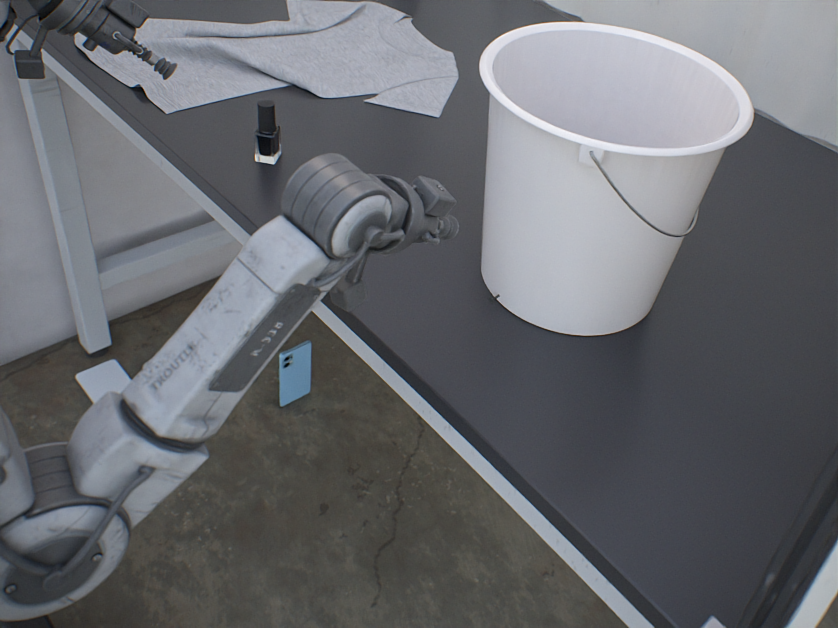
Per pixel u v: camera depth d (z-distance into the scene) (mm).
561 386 831
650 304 921
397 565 1516
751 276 1031
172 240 1806
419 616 1451
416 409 860
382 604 1458
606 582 718
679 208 804
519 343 872
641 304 896
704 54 1456
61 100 1460
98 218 1735
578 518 713
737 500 755
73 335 1843
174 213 1863
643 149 718
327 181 621
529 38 899
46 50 1254
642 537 708
